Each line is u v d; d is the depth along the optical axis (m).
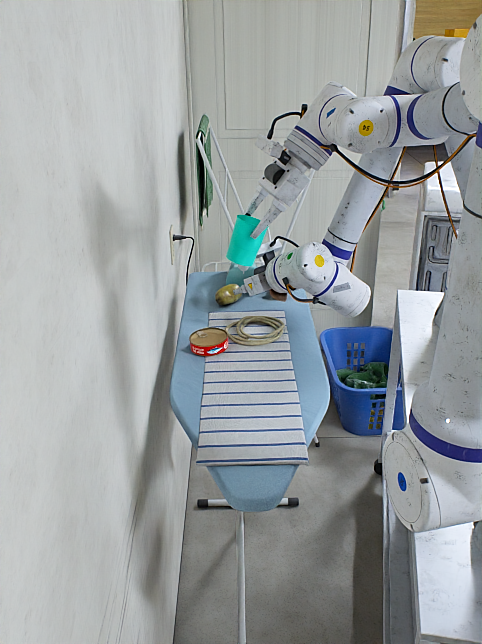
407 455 0.941
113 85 1.082
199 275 2.070
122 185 1.154
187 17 2.627
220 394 1.414
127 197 1.205
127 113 1.219
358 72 2.763
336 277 1.514
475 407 0.847
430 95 1.117
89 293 0.884
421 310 1.990
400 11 5.539
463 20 9.805
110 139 1.050
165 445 1.741
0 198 0.556
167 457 1.782
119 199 1.122
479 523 1.107
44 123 0.687
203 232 3.107
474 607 0.992
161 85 1.792
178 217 2.247
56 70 0.736
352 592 1.972
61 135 0.754
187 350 1.608
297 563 2.081
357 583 2.003
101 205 0.972
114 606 1.012
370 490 2.395
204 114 2.608
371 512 2.289
